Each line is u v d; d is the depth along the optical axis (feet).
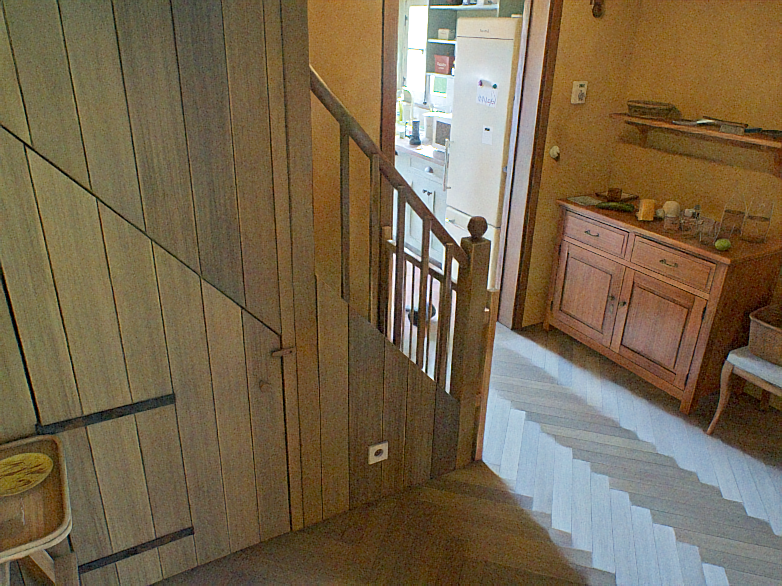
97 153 4.994
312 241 6.273
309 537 7.590
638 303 10.675
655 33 11.216
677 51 10.902
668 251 9.944
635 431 9.776
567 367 11.557
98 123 4.918
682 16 10.704
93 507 6.153
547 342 12.450
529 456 9.134
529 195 11.754
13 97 4.576
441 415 8.220
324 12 8.546
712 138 10.563
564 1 10.492
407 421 7.939
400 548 7.470
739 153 10.256
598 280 11.389
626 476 8.788
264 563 7.211
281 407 6.856
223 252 5.841
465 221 13.823
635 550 7.547
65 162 4.901
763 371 8.764
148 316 5.709
